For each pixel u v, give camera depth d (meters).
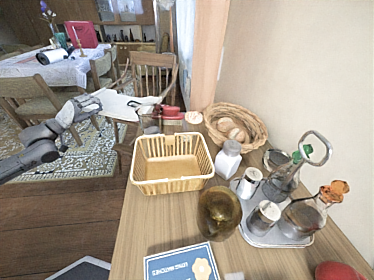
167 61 1.028
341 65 0.302
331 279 0.207
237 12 0.704
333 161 0.327
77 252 0.935
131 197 0.345
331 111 0.325
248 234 0.286
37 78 1.128
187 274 0.230
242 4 0.657
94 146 1.649
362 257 0.266
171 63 1.028
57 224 1.054
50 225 1.049
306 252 0.271
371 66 0.259
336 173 0.322
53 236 0.998
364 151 0.274
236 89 0.755
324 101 0.339
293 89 0.419
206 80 0.616
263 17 0.526
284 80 0.449
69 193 1.232
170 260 0.243
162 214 0.317
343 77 0.300
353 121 0.288
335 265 0.217
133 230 0.293
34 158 0.472
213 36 0.517
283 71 0.451
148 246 0.274
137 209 0.324
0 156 1.518
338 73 0.308
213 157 0.443
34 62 1.466
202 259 0.245
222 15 0.473
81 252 0.935
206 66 0.584
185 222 0.306
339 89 0.308
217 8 0.469
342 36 0.298
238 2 0.690
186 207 0.329
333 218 0.333
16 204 1.157
